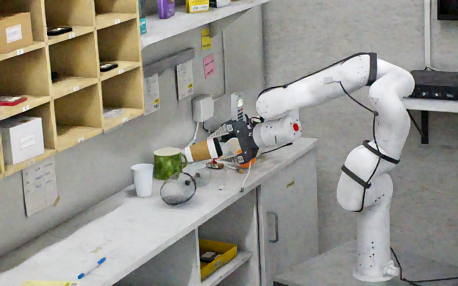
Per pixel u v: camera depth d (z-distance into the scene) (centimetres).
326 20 425.0
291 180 384.3
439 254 429.6
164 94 374.4
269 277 374.3
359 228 321.9
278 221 377.3
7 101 269.6
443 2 395.1
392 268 323.6
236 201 366.8
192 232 329.4
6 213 303.9
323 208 446.9
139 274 342.3
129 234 314.6
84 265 293.6
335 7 422.0
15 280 285.9
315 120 438.2
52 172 321.1
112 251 302.4
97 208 337.9
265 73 442.6
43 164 316.9
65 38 280.6
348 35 422.6
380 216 318.8
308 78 318.3
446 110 376.2
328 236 449.3
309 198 400.0
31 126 272.8
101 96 297.1
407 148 424.0
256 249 368.2
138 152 362.5
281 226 379.8
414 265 332.5
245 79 428.1
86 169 336.6
